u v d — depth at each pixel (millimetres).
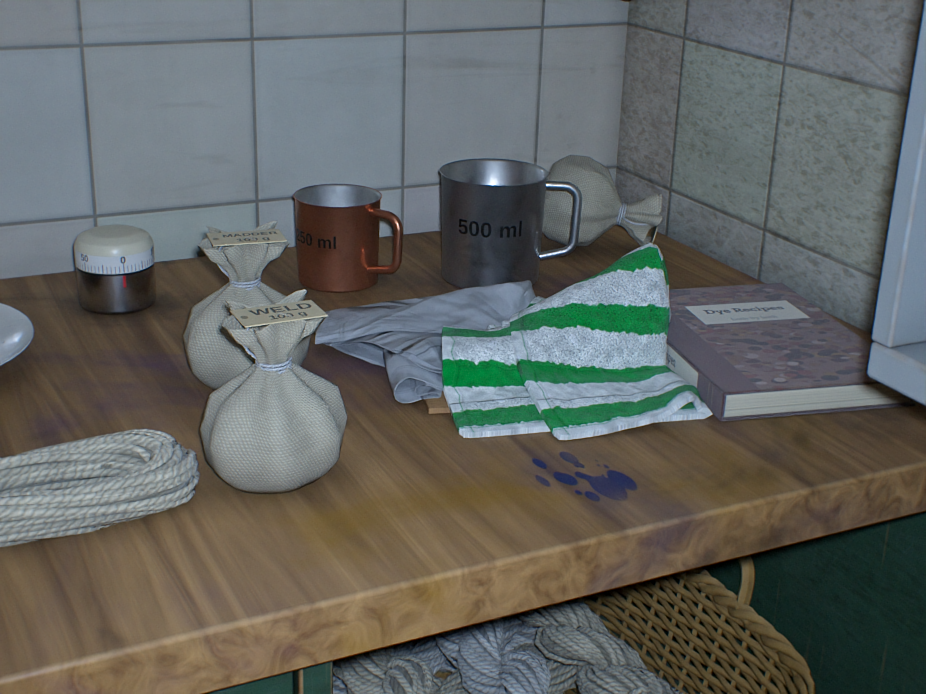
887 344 667
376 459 846
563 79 1356
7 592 692
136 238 1066
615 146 1413
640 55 1354
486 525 771
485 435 881
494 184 1207
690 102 1289
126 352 1000
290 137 1246
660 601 1288
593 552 764
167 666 661
